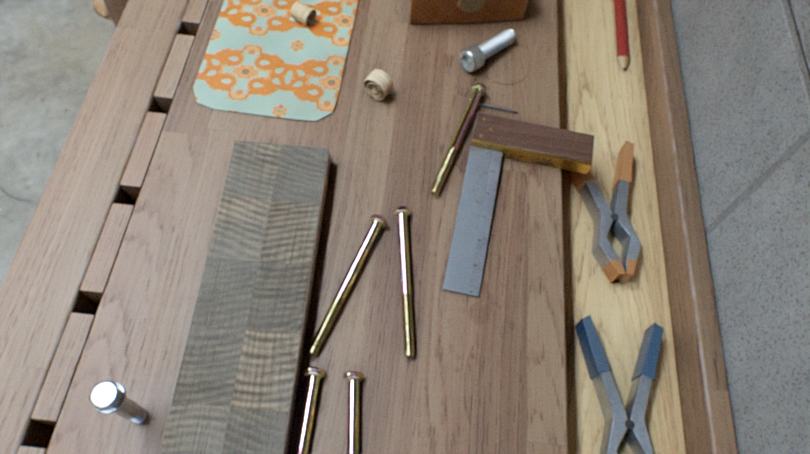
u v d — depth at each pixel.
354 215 0.555
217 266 0.500
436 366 0.494
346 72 0.634
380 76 0.599
